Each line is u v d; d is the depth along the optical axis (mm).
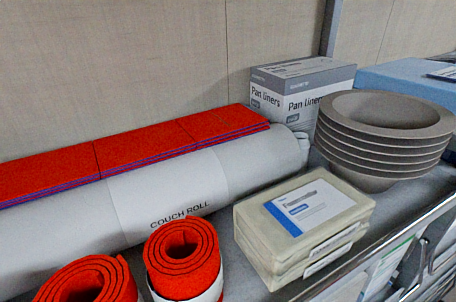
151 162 392
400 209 458
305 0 620
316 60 627
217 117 497
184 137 433
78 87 465
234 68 610
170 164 392
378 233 415
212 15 525
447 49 1077
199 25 521
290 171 477
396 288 715
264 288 344
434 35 978
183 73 552
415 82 585
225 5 530
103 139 437
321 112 488
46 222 312
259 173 436
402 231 301
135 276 364
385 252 401
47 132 474
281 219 335
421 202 471
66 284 241
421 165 411
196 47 540
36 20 396
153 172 377
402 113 500
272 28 610
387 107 519
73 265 259
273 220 340
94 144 423
